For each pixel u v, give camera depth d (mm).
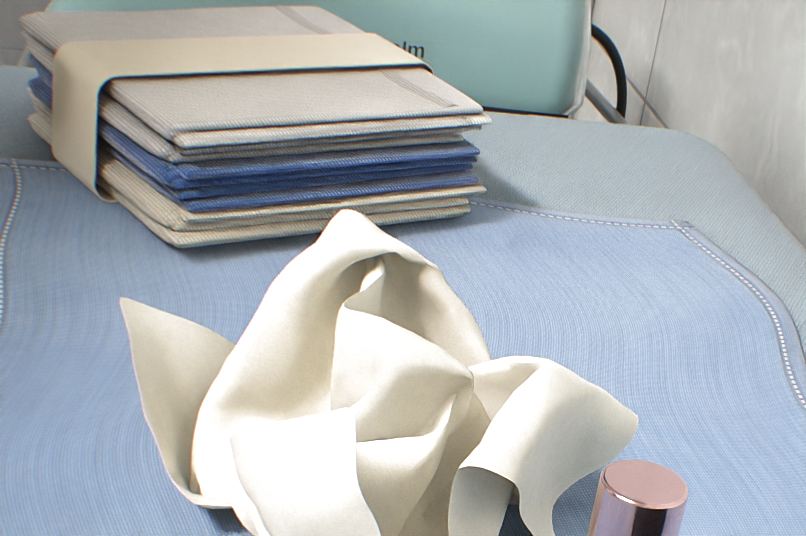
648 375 564
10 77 721
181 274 569
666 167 771
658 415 538
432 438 419
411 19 809
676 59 946
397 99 627
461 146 640
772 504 498
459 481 407
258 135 576
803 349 612
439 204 638
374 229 457
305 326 453
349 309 426
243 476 402
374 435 416
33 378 486
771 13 811
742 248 694
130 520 431
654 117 981
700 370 573
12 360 493
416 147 630
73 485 440
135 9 803
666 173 763
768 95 811
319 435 390
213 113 574
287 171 590
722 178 771
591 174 743
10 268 547
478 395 465
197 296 556
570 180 731
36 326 515
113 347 512
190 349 465
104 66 592
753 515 490
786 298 653
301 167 590
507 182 715
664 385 558
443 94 642
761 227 721
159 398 445
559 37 825
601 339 584
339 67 651
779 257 692
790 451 530
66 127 612
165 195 578
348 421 385
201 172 567
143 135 570
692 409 545
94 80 587
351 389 428
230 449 445
